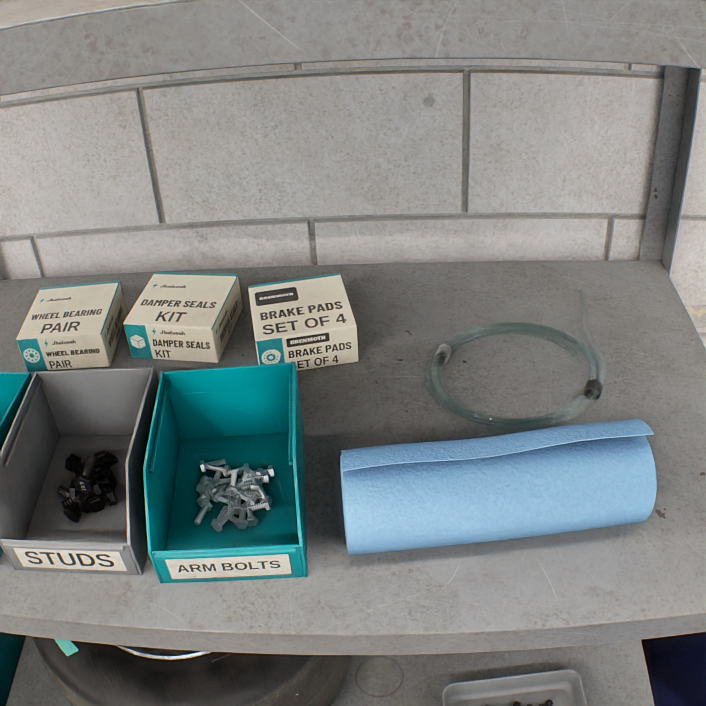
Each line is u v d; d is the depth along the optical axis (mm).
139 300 903
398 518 616
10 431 672
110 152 954
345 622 610
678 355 855
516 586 628
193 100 912
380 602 624
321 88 902
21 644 1200
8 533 646
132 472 648
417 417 799
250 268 1040
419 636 600
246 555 619
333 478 738
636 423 639
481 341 893
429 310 945
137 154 957
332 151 953
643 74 878
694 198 971
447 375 848
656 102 892
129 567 645
